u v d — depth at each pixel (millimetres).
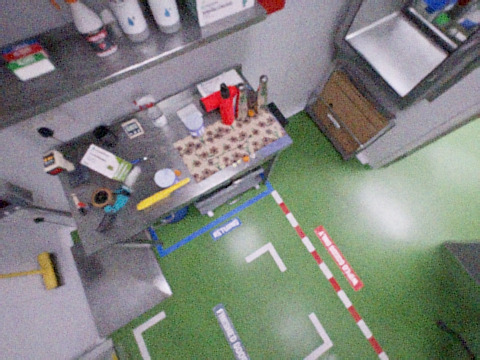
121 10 641
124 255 1730
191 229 1866
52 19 683
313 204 1958
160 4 664
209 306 1681
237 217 1905
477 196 2013
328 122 2063
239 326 1642
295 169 2064
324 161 2097
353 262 1805
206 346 1597
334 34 1546
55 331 1340
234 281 1741
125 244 1223
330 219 1917
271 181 2021
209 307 1678
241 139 1165
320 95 2010
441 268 1803
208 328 1634
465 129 2246
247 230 1872
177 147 1142
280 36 1278
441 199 1997
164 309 1668
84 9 600
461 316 1692
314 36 1445
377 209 1954
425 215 1945
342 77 1735
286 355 1589
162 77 1083
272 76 1577
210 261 1786
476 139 2210
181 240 1834
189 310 1669
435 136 1525
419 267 1803
